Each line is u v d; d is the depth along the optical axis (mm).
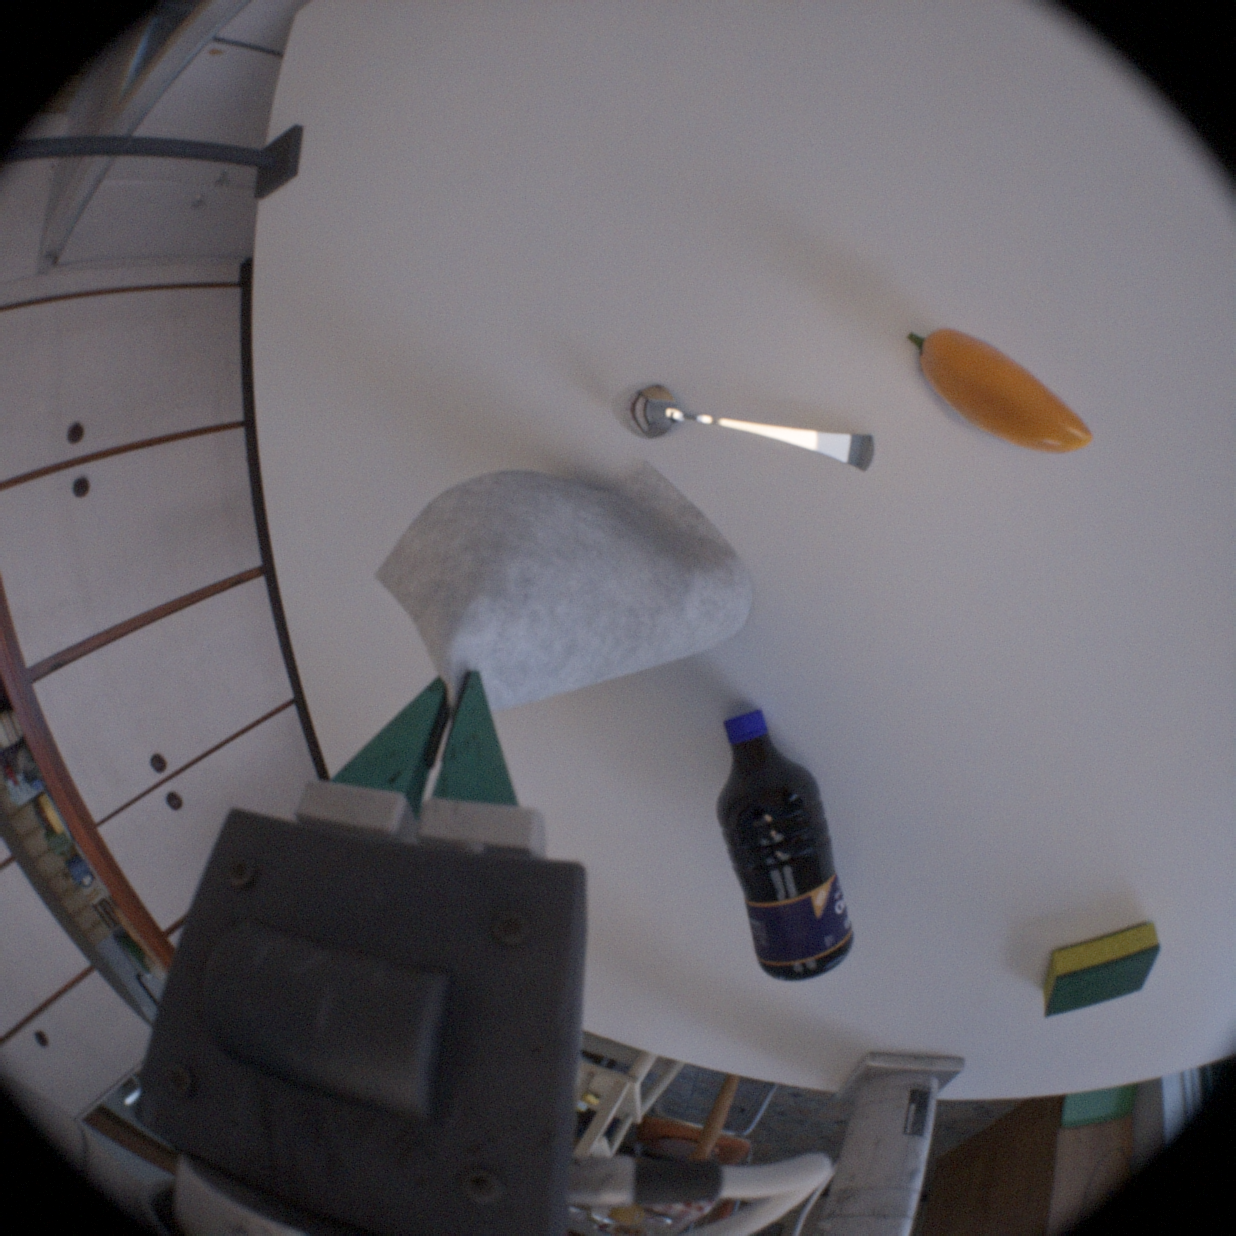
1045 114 121
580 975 84
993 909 291
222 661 1438
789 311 235
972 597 245
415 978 68
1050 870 264
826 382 241
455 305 305
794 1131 1782
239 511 1431
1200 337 130
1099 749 230
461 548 181
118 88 276
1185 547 174
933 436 228
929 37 127
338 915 81
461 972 76
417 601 169
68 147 119
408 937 80
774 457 266
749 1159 1120
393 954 77
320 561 438
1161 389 156
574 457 311
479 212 275
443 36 222
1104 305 158
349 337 346
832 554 271
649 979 461
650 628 226
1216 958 191
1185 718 195
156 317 986
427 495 364
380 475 376
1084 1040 280
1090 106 101
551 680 187
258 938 67
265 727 1614
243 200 780
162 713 1236
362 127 275
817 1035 405
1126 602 202
